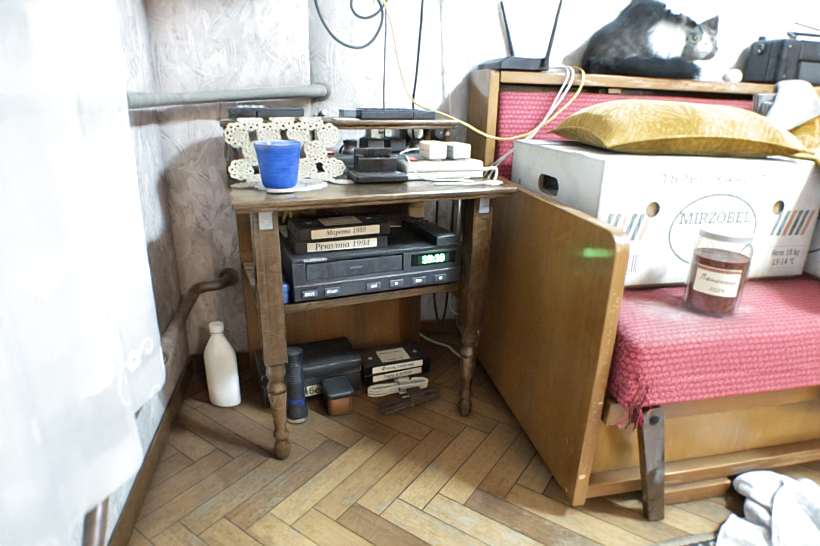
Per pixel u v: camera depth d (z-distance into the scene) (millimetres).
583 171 903
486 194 986
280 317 932
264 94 1123
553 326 940
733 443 974
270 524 884
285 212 1118
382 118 1120
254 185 961
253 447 1080
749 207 927
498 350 1235
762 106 1238
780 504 860
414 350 1406
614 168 844
